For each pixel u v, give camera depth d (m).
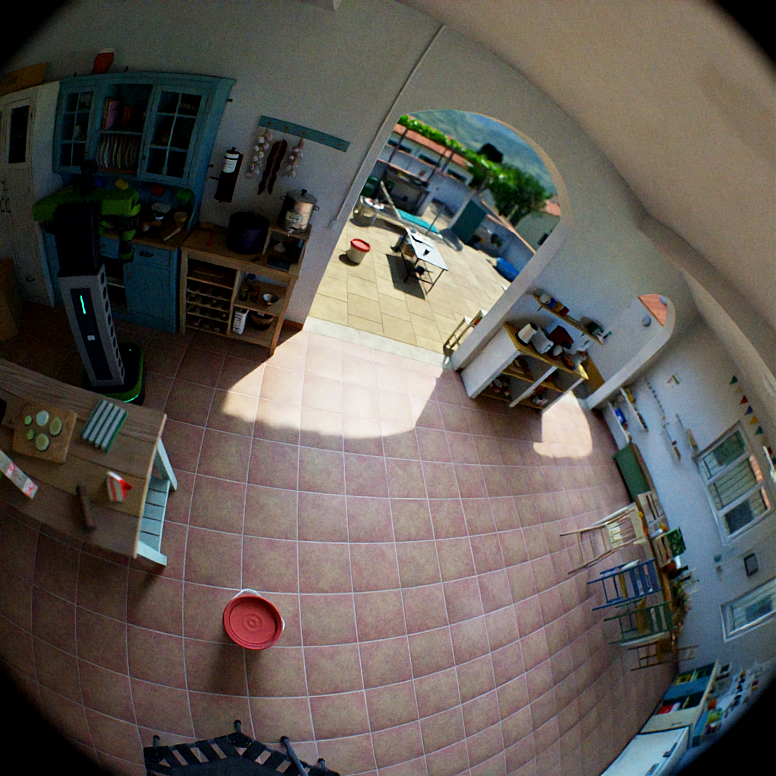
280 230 1.912
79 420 0.802
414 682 1.312
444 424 3.074
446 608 1.801
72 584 0.756
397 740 0.936
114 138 1.108
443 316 4.566
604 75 0.710
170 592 1.124
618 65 0.558
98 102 0.778
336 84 1.391
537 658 1.656
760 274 0.791
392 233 6.012
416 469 2.557
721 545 2.197
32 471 0.552
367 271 4.402
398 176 6.790
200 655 0.954
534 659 1.644
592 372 5.699
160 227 1.588
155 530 1.163
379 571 1.828
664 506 3.497
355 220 5.621
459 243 7.986
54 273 1.432
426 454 2.716
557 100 1.399
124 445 0.877
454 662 1.497
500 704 1.277
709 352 3.279
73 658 0.433
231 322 2.383
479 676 1.447
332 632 1.409
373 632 1.502
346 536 1.909
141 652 0.765
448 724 1.095
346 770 0.669
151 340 2.070
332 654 1.302
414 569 1.938
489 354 3.375
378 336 3.504
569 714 1.206
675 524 3.172
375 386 2.975
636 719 1.017
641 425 4.147
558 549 2.611
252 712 0.823
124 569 1.043
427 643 1.558
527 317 3.202
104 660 0.574
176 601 1.108
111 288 2.007
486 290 6.360
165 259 1.713
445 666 1.457
